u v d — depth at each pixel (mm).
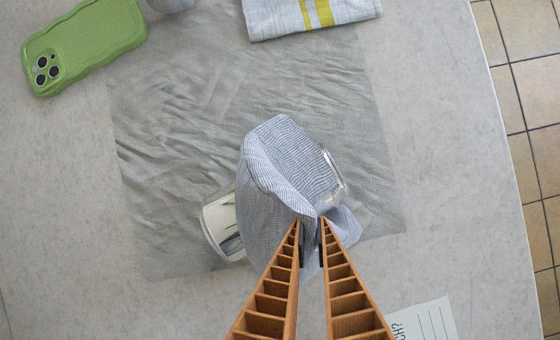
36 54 319
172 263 317
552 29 1248
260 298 114
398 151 309
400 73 311
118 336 319
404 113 310
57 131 331
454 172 305
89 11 321
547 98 1240
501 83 1254
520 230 299
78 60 320
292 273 126
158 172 321
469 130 305
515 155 1241
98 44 318
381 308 304
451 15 310
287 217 192
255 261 216
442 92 308
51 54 321
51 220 328
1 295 331
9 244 330
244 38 321
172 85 324
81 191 327
